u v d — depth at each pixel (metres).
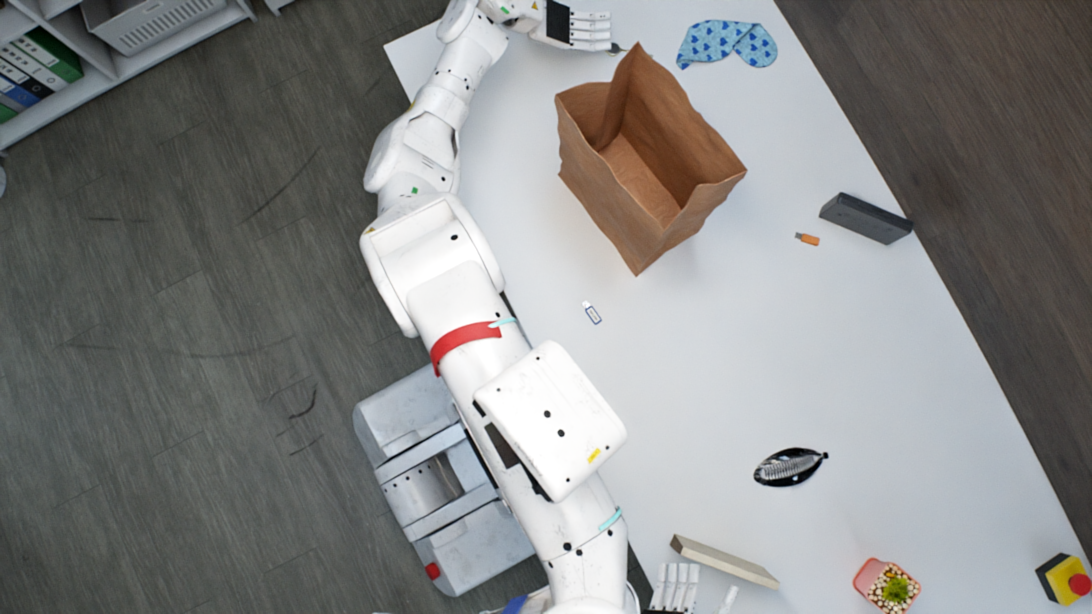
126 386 2.005
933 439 1.252
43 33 1.937
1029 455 1.246
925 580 1.212
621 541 0.713
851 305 1.293
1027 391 1.192
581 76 1.368
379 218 0.874
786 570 1.217
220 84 2.159
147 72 2.169
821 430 1.256
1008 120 0.953
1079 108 0.824
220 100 2.150
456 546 1.568
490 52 1.104
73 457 1.970
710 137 1.006
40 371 2.012
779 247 1.311
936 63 1.039
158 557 1.925
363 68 2.164
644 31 1.383
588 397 0.640
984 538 1.222
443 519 1.571
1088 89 0.797
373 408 1.619
